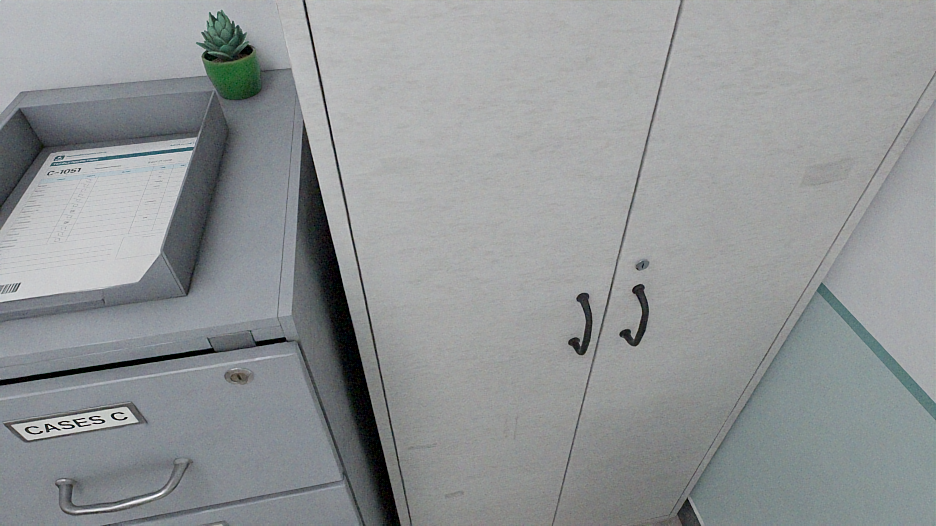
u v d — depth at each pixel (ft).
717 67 2.019
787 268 2.947
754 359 3.551
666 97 2.065
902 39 2.092
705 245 2.688
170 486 2.022
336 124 1.882
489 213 2.284
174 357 2.215
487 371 3.061
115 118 2.497
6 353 1.668
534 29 1.789
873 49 2.097
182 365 1.773
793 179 2.494
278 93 2.934
